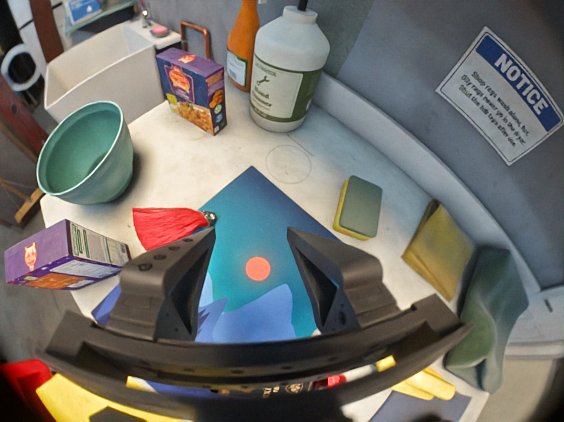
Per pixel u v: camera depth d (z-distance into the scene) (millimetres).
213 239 125
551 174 163
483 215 303
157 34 535
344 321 64
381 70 304
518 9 90
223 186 296
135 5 628
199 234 109
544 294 216
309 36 225
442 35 197
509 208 260
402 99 314
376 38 269
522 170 210
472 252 336
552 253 193
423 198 375
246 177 309
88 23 478
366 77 333
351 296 65
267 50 233
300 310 229
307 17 209
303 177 335
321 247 94
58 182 164
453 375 186
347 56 326
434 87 260
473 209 315
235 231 265
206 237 110
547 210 188
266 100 307
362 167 375
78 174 210
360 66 325
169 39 567
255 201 293
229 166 315
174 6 498
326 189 333
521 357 352
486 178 275
